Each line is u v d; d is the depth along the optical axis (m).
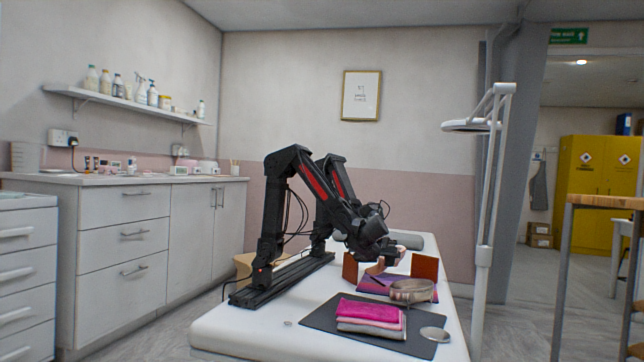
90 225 1.651
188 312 2.358
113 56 2.281
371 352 0.780
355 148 3.199
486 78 2.623
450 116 2.998
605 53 2.707
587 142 5.243
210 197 2.601
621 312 2.922
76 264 1.616
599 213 5.234
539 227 5.573
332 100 3.235
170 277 2.234
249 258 2.981
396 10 2.771
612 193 5.190
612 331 2.520
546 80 4.325
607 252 5.248
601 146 5.202
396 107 3.102
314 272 1.349
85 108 2.120
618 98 4.996
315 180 0.985
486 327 2.442
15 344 1.410
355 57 3.172
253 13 3.005
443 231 3.043
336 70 3.216
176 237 2.261
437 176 3.039
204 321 0.876
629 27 2.675
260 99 3.401
